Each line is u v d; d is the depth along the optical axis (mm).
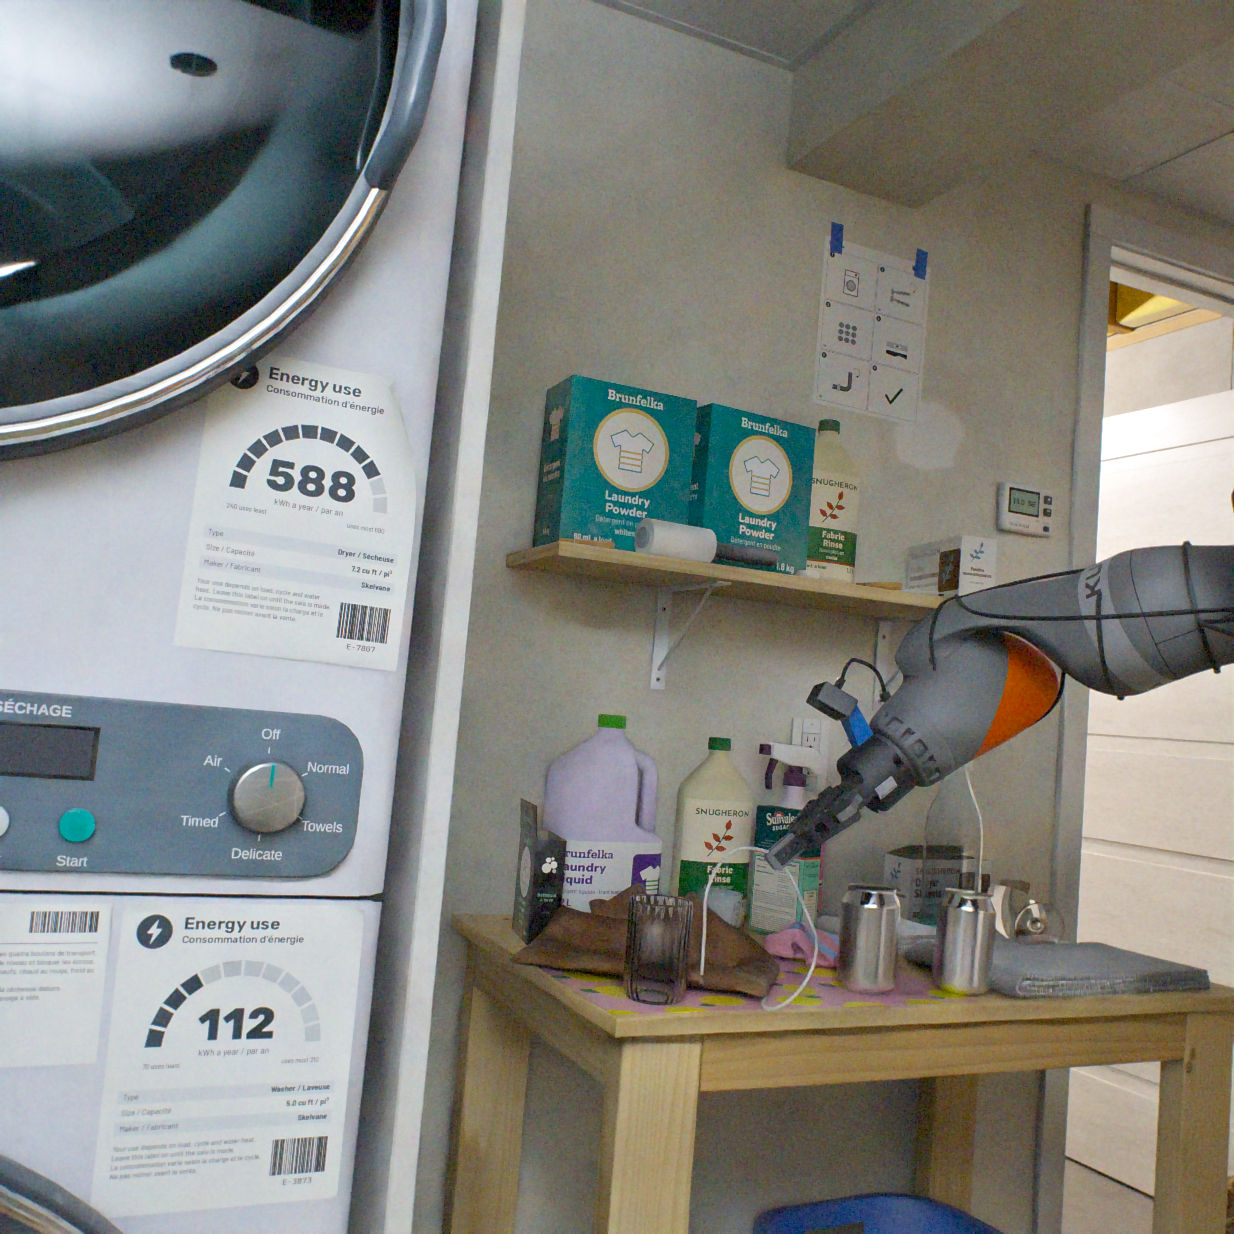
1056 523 2124
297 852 725
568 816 1555
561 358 1729
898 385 1986
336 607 745
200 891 706
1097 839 3214
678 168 1825
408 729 888
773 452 1727
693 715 1798
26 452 650
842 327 1942
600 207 1765
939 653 1263
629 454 1621
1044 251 2139
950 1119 1885
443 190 786
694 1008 1193
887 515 1966
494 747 1662
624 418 1619
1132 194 2240
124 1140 683
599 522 1597
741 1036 1212
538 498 1659
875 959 1321
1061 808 2084
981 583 1823
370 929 752
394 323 768
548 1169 1671
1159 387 3387
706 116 1849
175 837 696
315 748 732
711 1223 1776
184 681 706
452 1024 1621
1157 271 2310
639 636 1764
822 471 1794
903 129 1753
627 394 1622
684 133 1832
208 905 707
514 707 1677
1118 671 1139
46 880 672
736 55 1877
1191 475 3073
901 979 1420
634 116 1796
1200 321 3279
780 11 1764
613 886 1569
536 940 1388
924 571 1920
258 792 695
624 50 1793
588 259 1754
